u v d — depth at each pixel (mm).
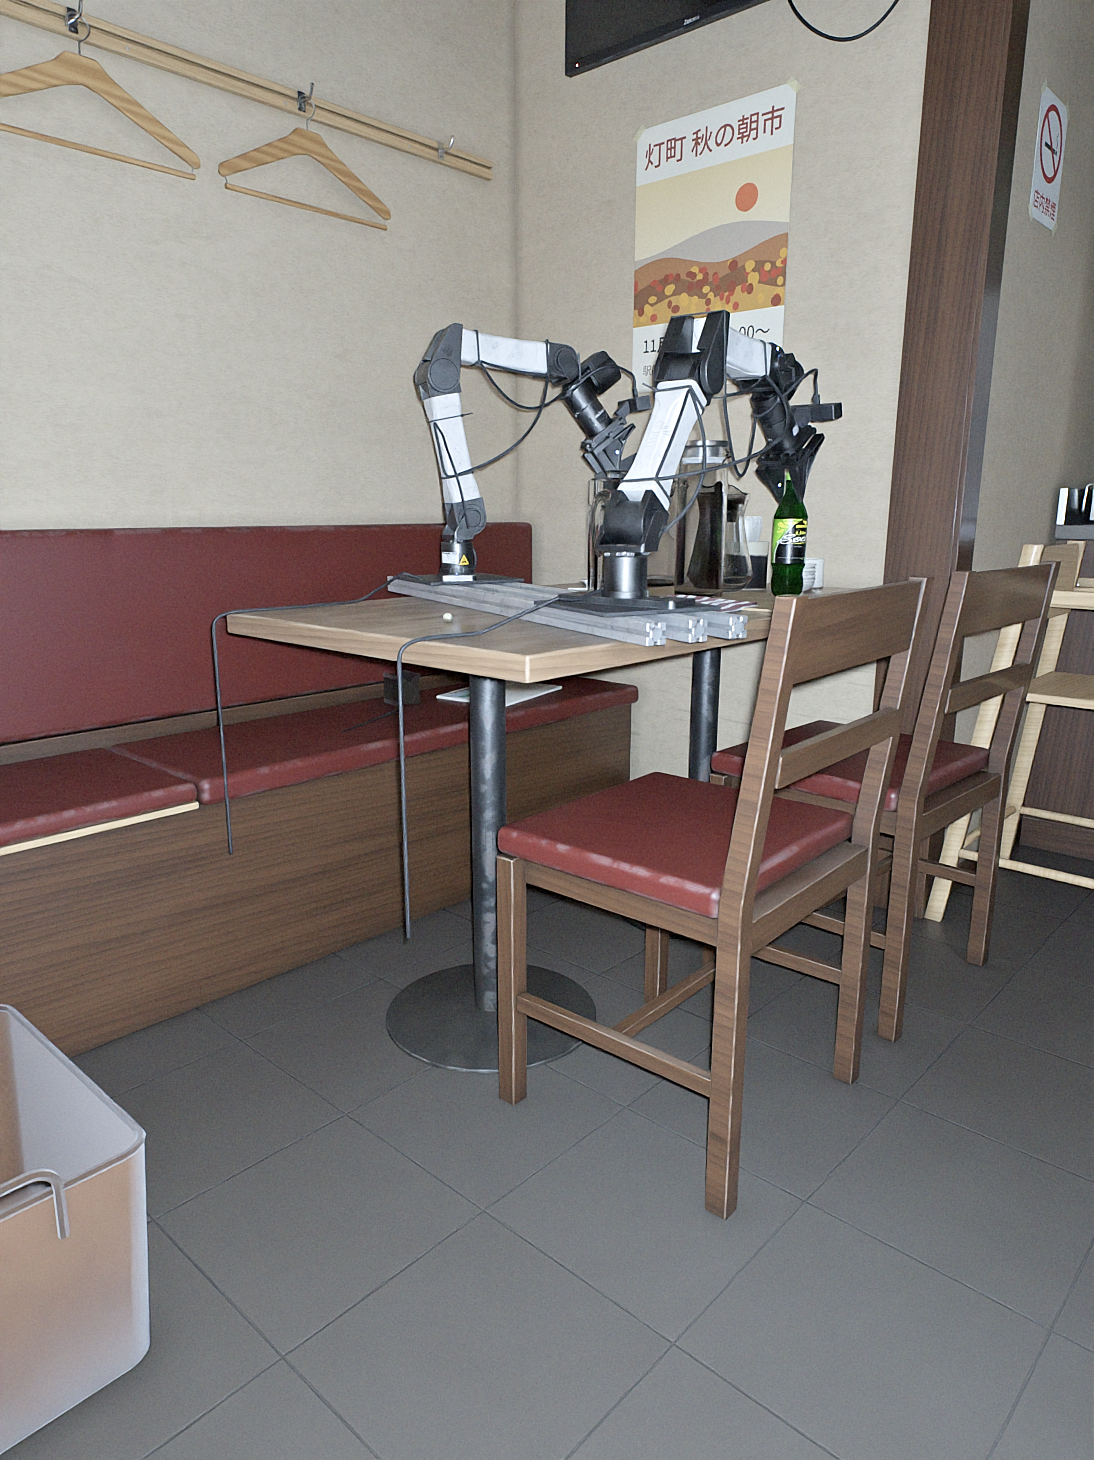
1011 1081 1529
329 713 2194
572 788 2454
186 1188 1286
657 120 2250
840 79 1955
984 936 1894
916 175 1877
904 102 1880
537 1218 1233
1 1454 925
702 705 2068
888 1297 1111
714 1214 1240
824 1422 959
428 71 2311
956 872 1919
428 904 2141
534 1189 1285
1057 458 2368
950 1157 1350
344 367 2269
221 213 1995
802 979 1857
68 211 1783
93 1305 964
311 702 2253
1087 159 2183
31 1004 1527
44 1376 939
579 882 1334
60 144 1721
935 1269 1152
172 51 1857
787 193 2067
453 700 2344
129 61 1819
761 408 1666
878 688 2107
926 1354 1036
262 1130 1406
